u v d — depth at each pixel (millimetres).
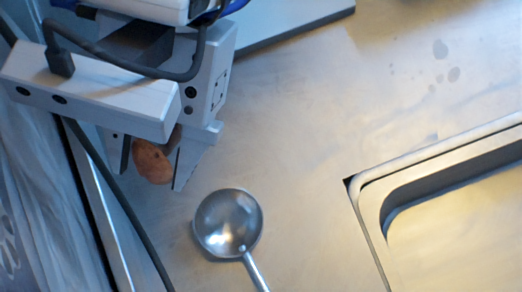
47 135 749
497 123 887
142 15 487
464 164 894
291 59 909
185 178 616
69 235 686
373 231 865
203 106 569
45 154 711
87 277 695
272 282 860
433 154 882
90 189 783
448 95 896
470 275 950
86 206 806
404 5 918
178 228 874
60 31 426
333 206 874
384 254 859
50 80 459
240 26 897
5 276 482
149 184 885
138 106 452
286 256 865
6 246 505
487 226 961
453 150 893
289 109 897
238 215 871
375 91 899
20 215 562
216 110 599
